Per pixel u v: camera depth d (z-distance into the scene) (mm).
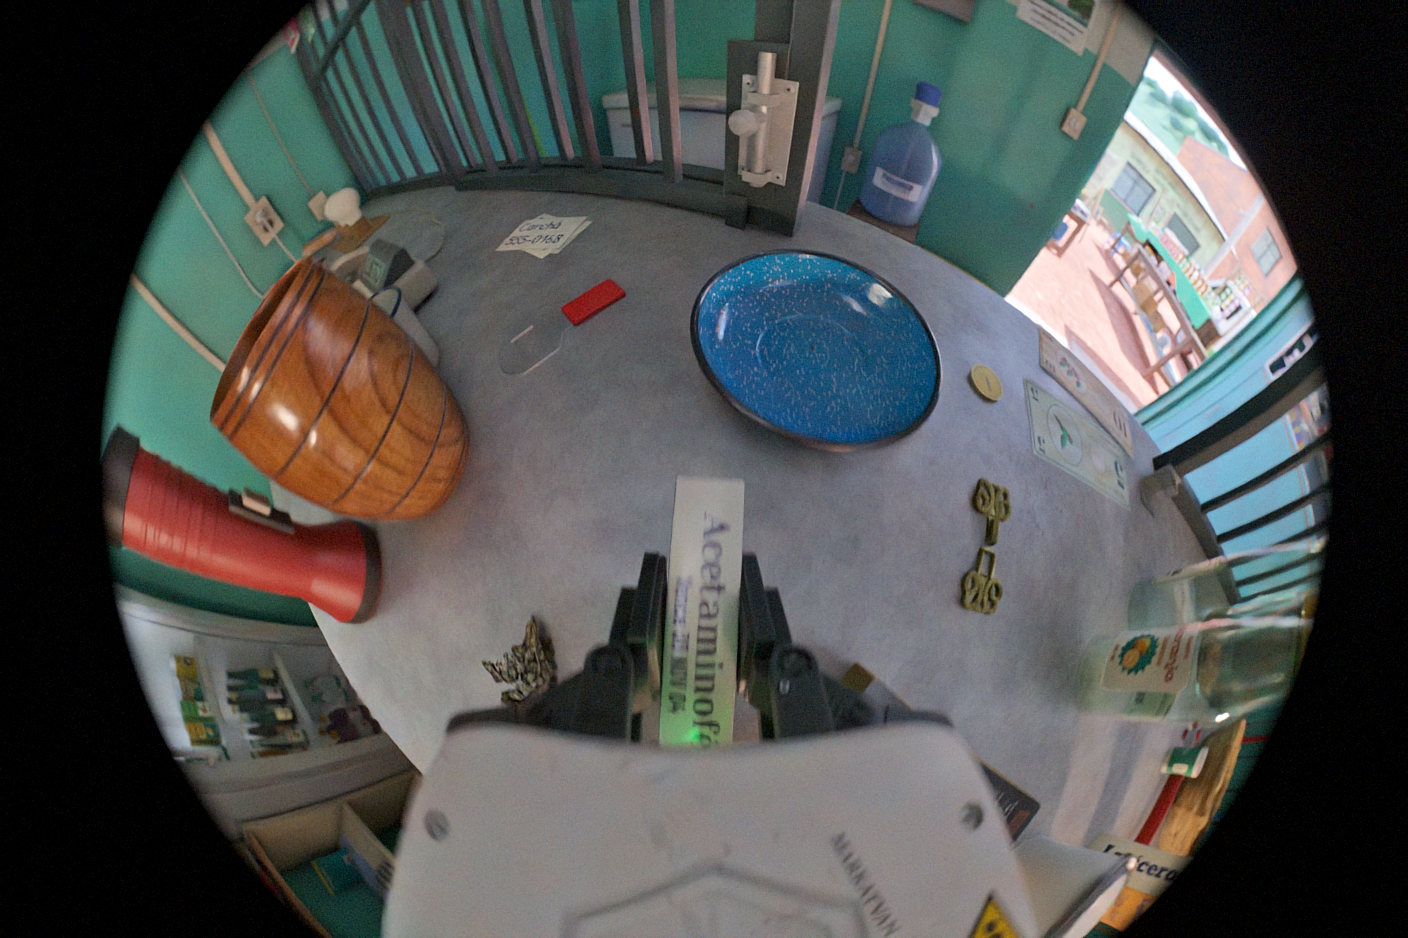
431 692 118
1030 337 210
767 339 188
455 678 123
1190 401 620
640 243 228
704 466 165
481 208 278
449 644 129
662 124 176
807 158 163
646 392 179
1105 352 1522
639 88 169
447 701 118
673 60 127
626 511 157
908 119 778
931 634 136
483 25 266
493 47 106
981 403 182
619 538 152
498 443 169
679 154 205
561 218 247
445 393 139
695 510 108
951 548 150
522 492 159
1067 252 2111
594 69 705
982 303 219
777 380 178
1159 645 62
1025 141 552
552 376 184
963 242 1120
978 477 164
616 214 247
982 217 960
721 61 836
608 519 155
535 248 230
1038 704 114
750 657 85
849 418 167
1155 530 145
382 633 126
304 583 85
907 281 220
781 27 93
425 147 475
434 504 146
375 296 146
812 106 127
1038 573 143
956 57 425
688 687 89
